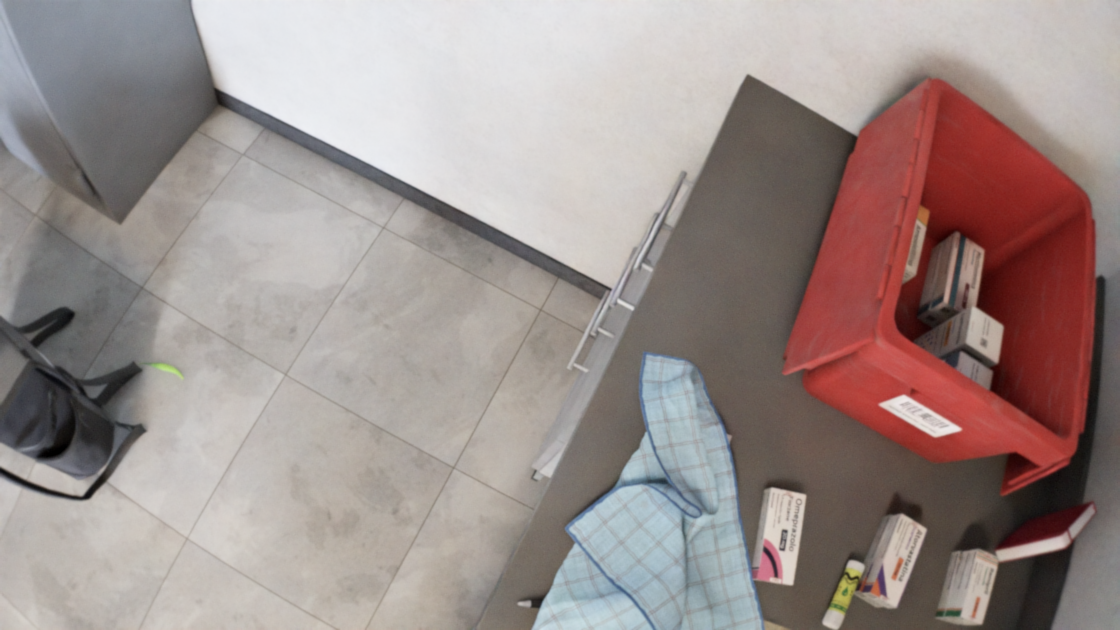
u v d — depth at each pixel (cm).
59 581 136.9
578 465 79.1
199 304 167.6
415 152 167.1
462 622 153.3
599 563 75.3
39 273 161.5
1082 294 73.2
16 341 111.2
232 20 150.4
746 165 97.8
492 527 162.1
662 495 78.2
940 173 90.0
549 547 75.4
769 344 88.5
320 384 166.5
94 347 158.5
